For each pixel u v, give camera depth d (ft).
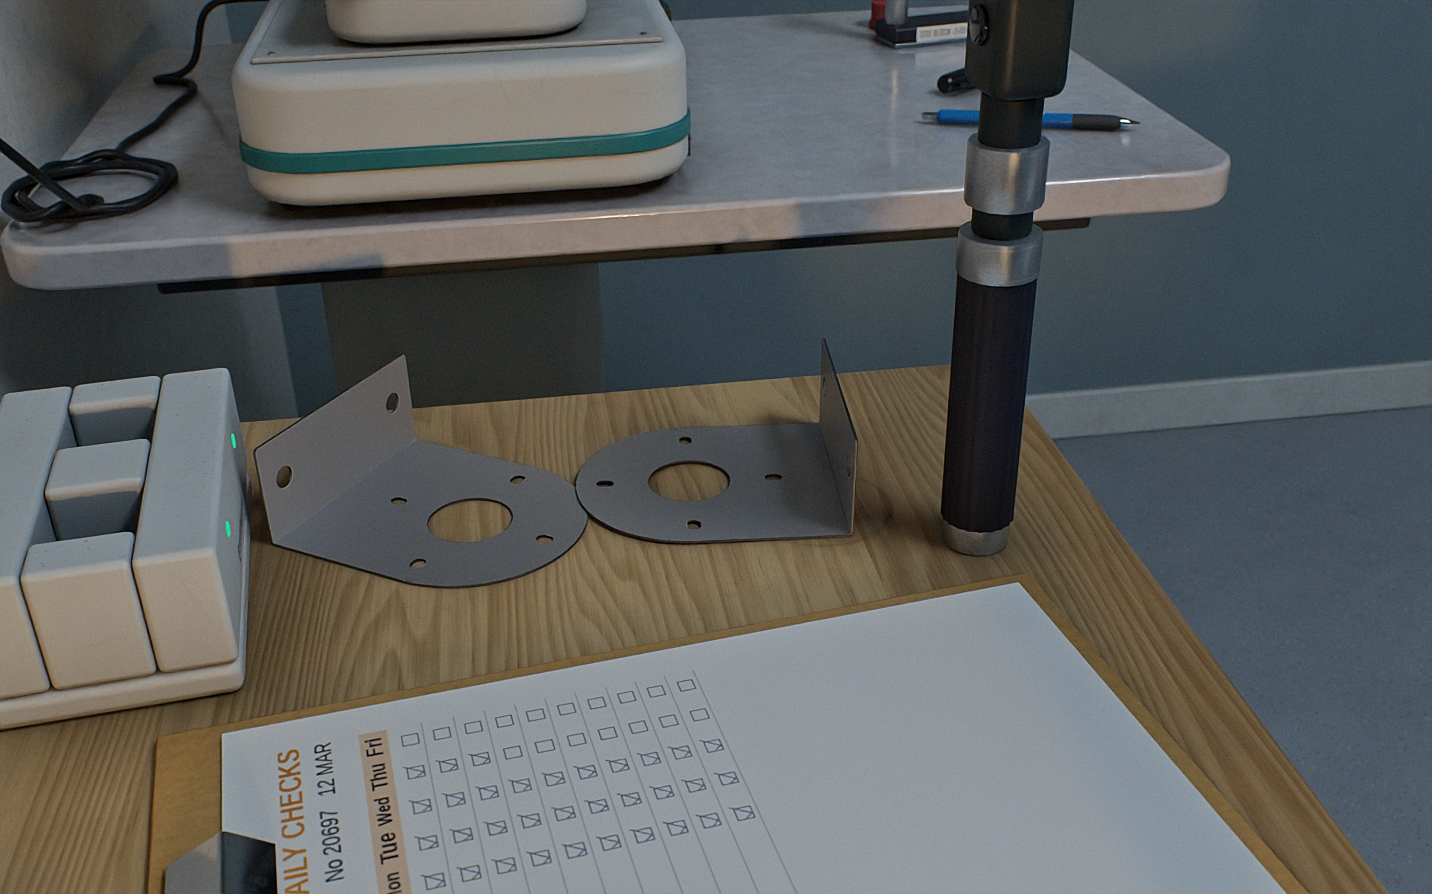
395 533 1.997
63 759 1.607
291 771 1.557
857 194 2.805
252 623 1.825
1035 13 1.567
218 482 1.735
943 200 2.829
